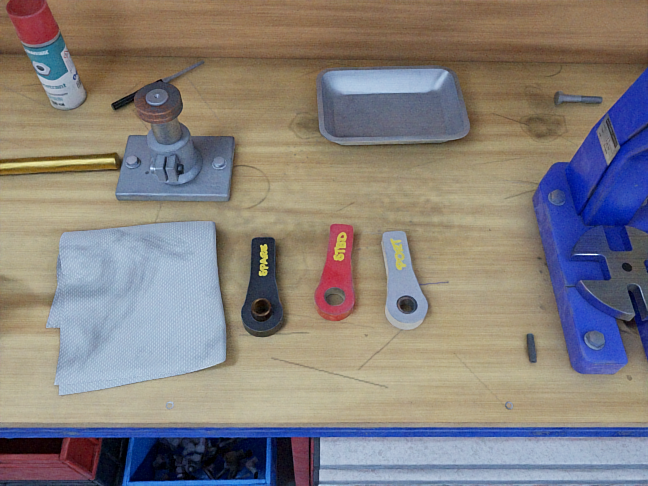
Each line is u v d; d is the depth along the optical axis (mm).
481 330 665
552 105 857
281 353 644
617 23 846
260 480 1217
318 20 838
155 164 704
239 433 663
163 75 870
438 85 857
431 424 613
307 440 740
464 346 654
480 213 751
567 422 613
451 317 673
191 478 1361
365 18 836
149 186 743
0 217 730
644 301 634
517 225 743
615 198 661
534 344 650
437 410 615
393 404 618
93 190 755
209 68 880
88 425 607
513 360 647
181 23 841
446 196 764
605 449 722
